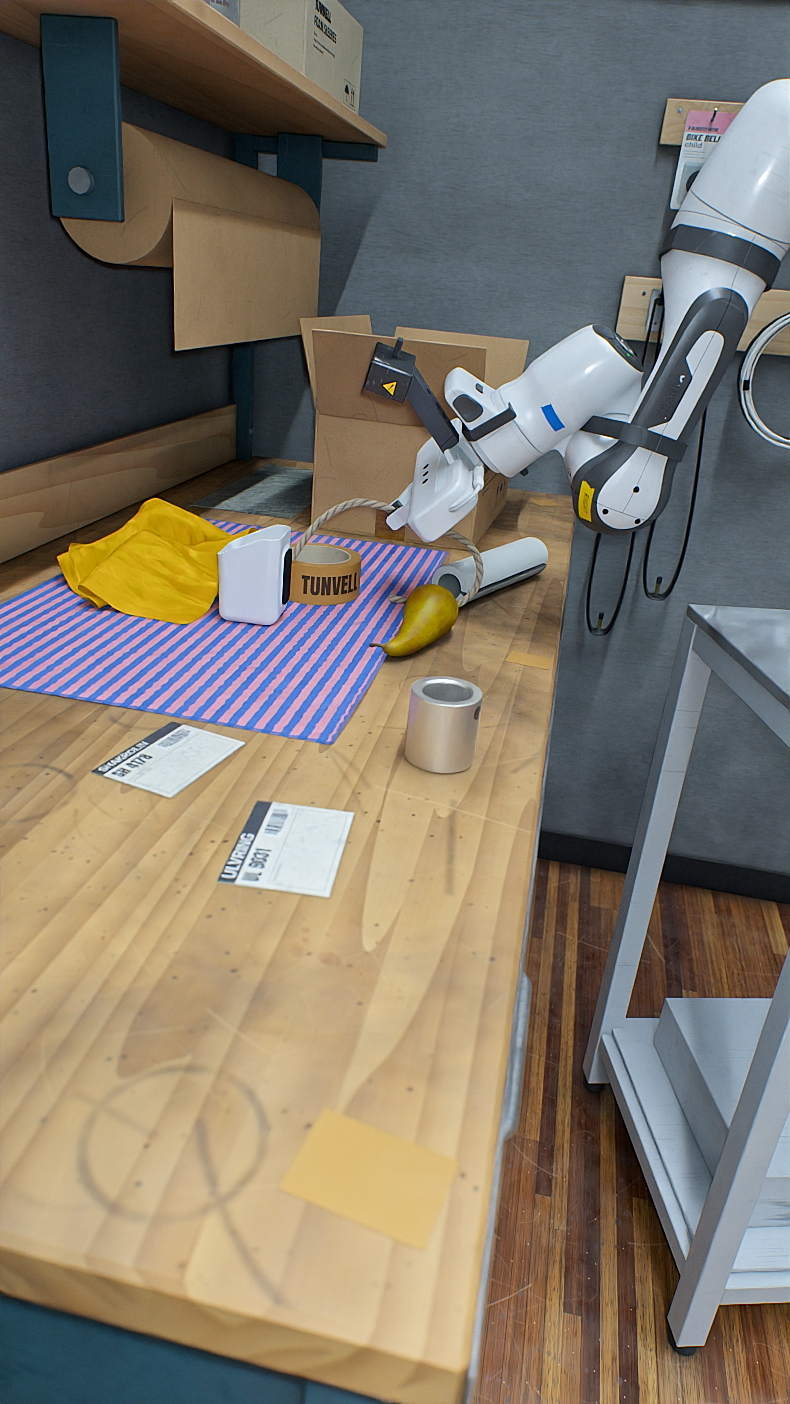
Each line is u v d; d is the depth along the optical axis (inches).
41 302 46.64
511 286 70.35
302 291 59.38
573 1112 62.05
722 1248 44.75
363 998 20.58
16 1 34.68
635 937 58.22
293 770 29.59
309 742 31.42
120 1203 15.66
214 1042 19.05
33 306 46.04
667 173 65.48
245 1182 16.22
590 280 69.12
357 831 26.69
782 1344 49.31
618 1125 61.40
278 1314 14.31
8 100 41.72
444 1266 15.15
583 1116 61.82
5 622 38.76
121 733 30.84
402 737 32.37
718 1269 45.43
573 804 86.74
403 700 35.20
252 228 49.46
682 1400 46.37
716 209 33.03
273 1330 14.39
